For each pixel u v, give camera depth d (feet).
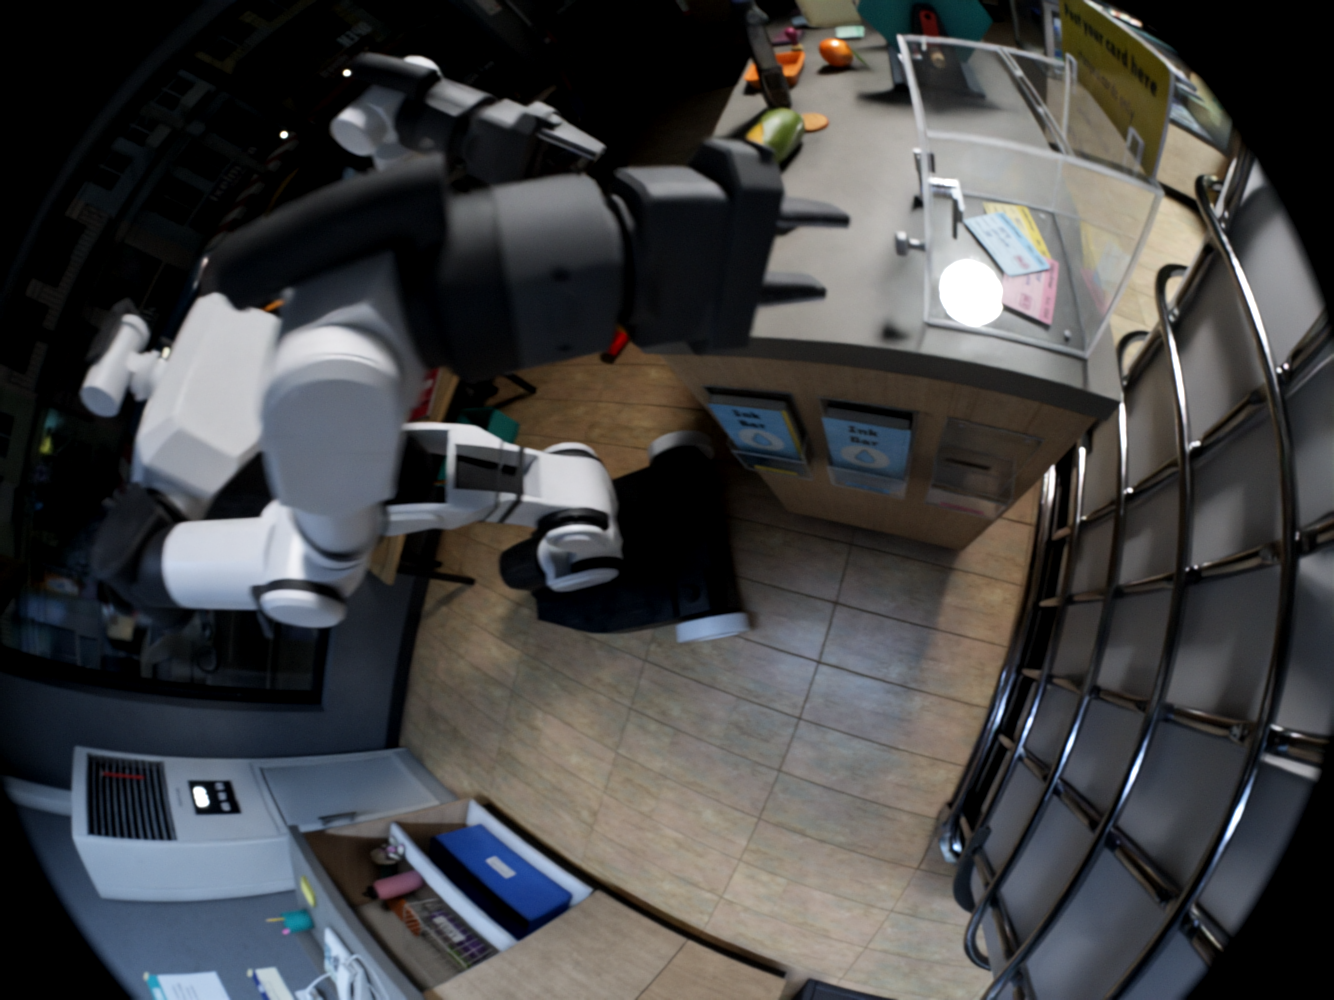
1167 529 1.024
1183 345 0.816
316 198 0.293
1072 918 0.649
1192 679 0.645
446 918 2.923
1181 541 0.827
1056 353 0.832
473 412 6.033
